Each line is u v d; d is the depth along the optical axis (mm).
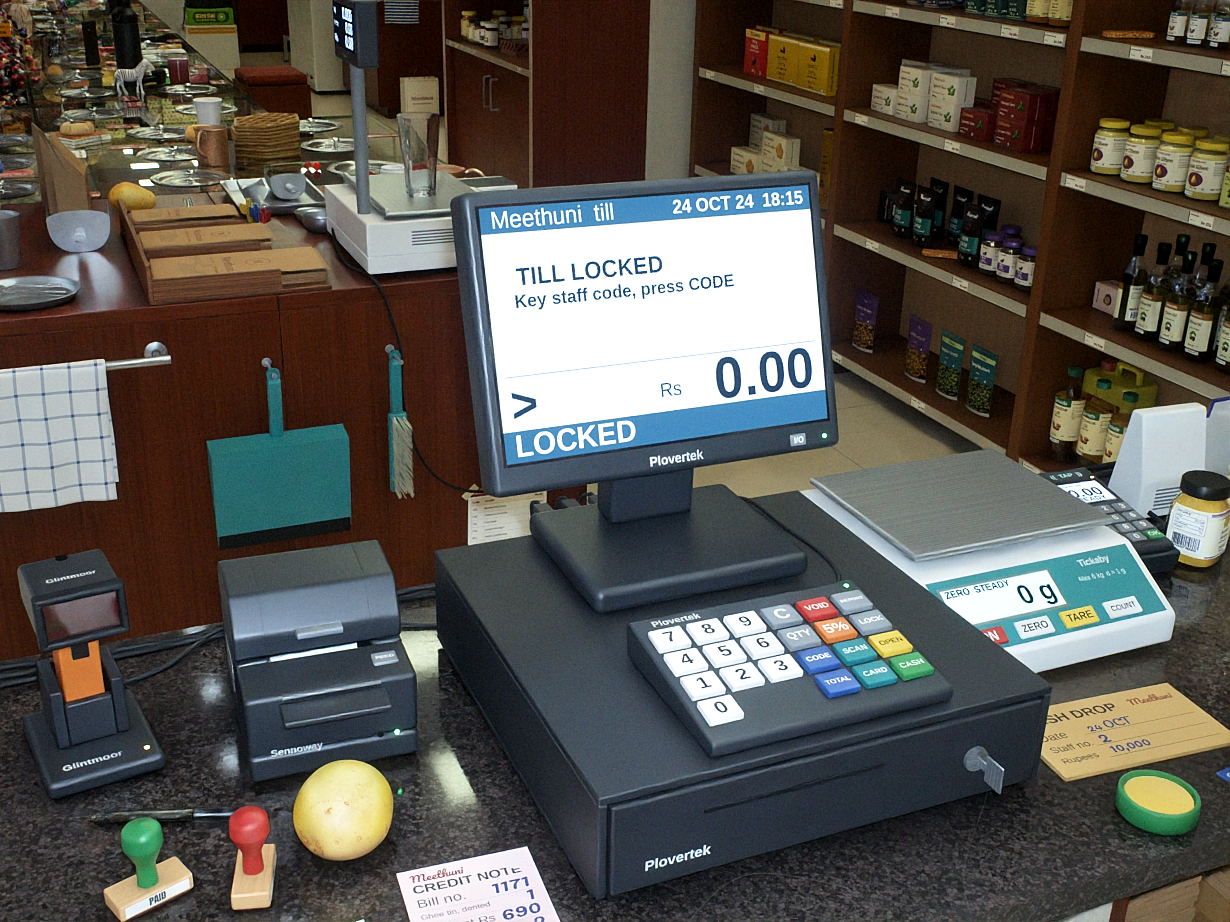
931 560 1378
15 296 2371
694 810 1022
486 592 1261
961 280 4018
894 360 4635
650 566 1256
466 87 6239
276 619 1178
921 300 4751
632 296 1247
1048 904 1061
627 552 1280
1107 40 3361
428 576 2805
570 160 5511
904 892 1054
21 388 2294
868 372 4543
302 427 2576
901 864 1084
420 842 1095
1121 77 3541
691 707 1056
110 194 2979
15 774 1165
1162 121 3501
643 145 5614
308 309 2496
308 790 1063
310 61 10448
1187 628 1440
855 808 1092
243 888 1017
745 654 1119
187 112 4230
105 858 1069
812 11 5136
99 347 2373
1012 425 3894
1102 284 3714
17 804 1128
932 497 1472
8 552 2443
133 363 2355
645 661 1120
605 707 1092
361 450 2642
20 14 6463
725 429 1292
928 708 1101
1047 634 1330
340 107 9970
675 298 1263
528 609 1234
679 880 1061
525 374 1212
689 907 1034
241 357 2480
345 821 1042
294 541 2657
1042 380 3823
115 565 2531
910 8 4068
